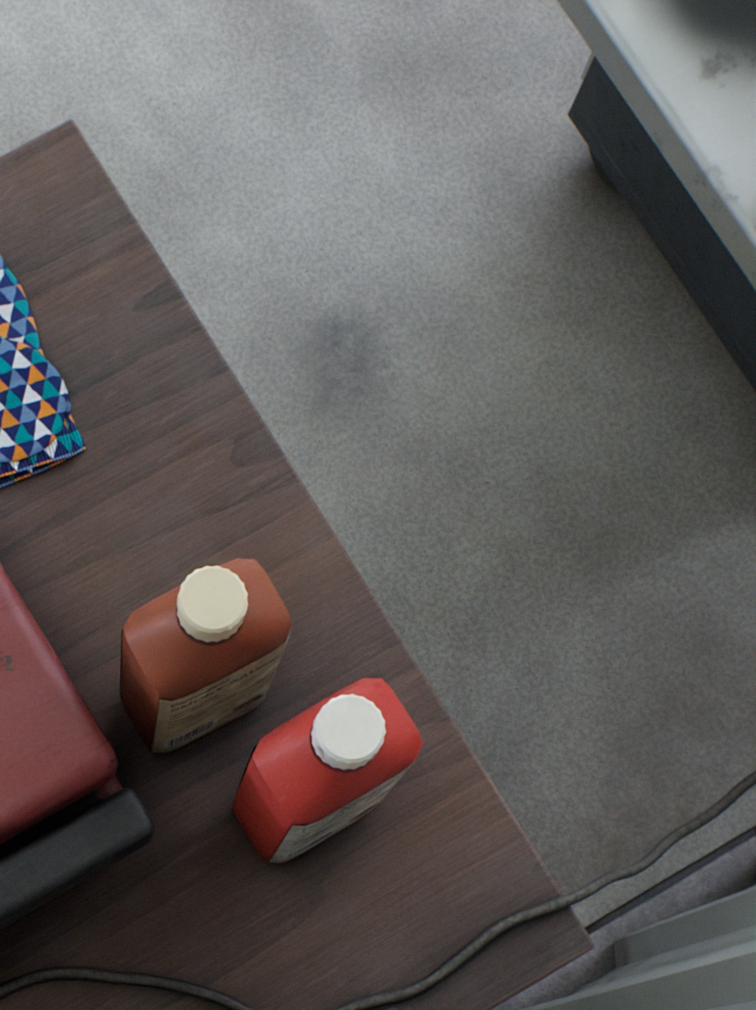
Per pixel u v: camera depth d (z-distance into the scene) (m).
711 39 1.136
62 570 1.080
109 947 1.044
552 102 2.106
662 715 1.989
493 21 2.122
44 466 1.088
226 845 1.053
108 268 1.111
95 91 2.107
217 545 1.083
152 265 1.111
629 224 2.082
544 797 1.974
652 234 1.963
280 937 1.045
